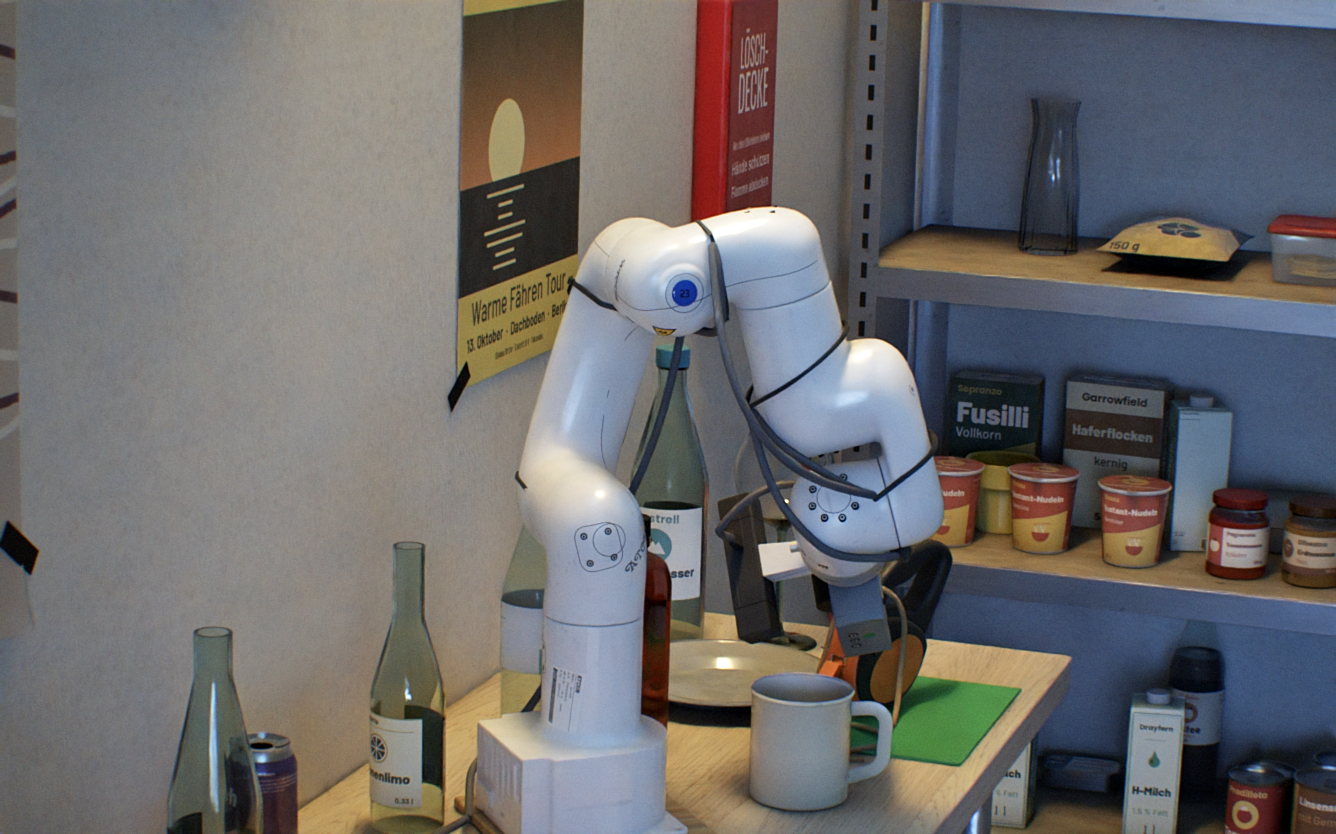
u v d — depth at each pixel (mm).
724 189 3217
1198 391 4087
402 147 2497
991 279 3742
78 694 2061
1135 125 4044
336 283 2400
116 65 2026
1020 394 4028
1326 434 4038
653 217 3122
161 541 2158
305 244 2339
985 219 4141
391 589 2566
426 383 2595
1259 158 3996
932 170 4147
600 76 2930
